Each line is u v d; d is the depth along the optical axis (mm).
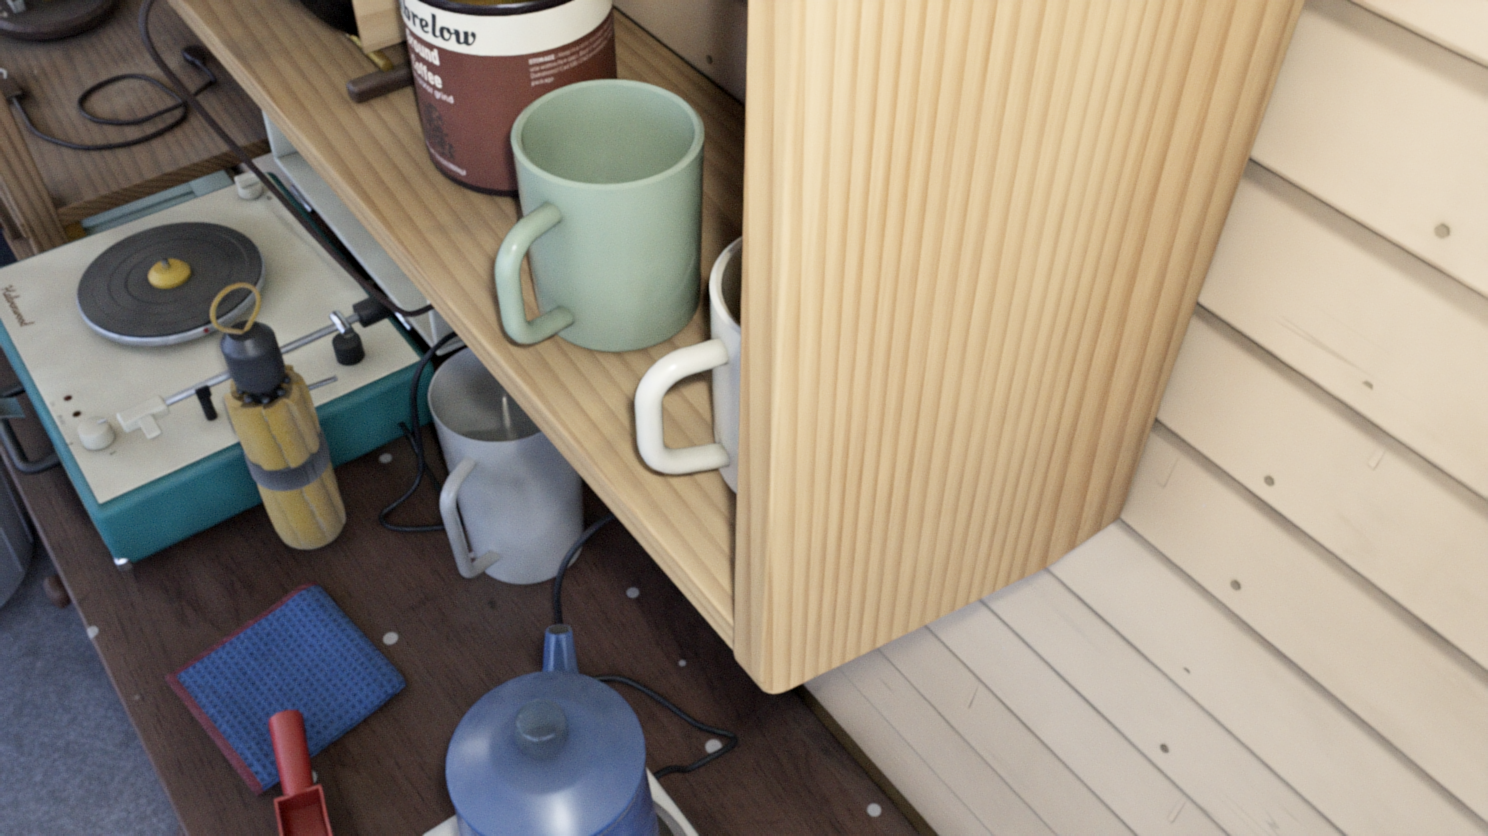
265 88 742
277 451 1036
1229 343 533
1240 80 434
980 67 341
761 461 403
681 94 747
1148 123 413
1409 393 468
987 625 785
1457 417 456
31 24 1578
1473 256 425
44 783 1844
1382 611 529
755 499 419
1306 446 521
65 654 1991
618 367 591
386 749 1008
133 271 1232
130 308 1196
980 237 392
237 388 1012
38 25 1578
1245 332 514
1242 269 506
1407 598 507
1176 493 595
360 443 1188
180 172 1425
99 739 1893
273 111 737
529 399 581
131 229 1305
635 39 787
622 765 711
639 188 529
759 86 313
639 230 544
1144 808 727
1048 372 478
